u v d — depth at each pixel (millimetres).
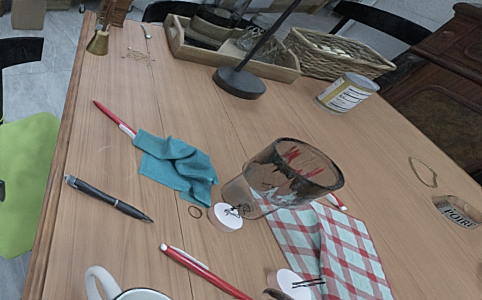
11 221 593
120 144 436
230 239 335
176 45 674
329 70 650
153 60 651
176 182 389
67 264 295
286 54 668
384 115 594
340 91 548
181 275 298
